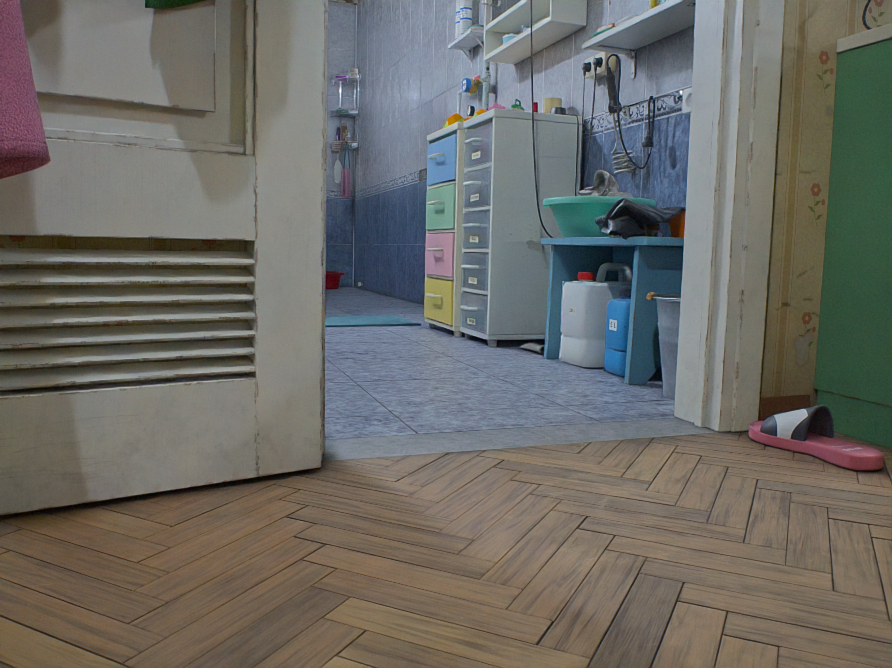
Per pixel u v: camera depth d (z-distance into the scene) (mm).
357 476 1153
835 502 1073
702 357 1522
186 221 1009
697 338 1553
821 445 1296
